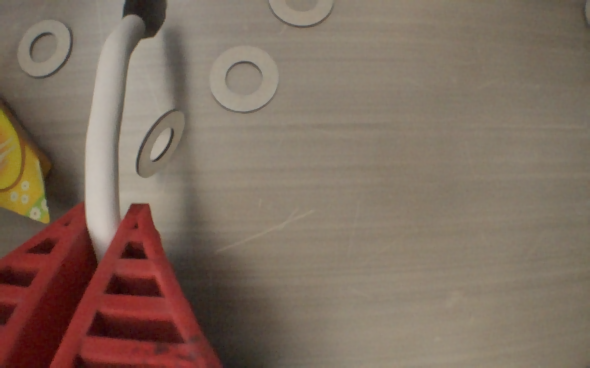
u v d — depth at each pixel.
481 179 0.147
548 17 0.155
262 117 0.148
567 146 0.149
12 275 0.080
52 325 0.074
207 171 0.146
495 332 0.142
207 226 0.144
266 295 0.142
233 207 0.145
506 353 0.141
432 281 0.143
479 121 0.150
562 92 0.152
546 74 0.152
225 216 0.144
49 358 0.072
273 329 0.141
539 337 0.142
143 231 0.090
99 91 0.096
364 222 0.145
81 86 0.148
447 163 0.148
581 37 0.155
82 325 0.066
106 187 0.091
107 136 0.093
